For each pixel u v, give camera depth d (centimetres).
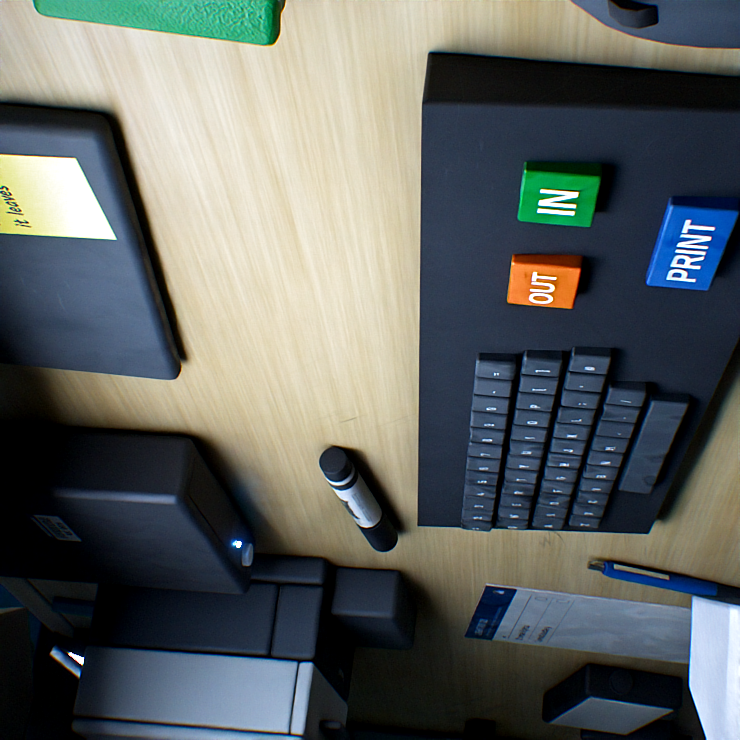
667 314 60.4
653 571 95.3
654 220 53.6
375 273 62.8
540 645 116.0
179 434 82.8
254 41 45.5
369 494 85.9
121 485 80.9
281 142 54.3
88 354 70.9
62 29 49.5
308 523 94.8
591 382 65.6
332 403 76.3
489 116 48.1
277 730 96.3
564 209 52.2
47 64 51.4
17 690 14.9
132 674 99.3
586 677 119.0
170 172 57.1
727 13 39.3
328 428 79.5
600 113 47.7
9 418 83.4
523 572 99.4
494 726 144.4
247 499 91.8
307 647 98.3
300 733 96.1
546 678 126.3
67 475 81.6
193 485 82.1
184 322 69.4
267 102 52.1
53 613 124.4
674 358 64.2
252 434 81.6
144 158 56.4
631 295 59.0
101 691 99.1
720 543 89.6
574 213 52.3
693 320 60.8
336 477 81.6
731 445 75.6
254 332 69.5
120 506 81.8
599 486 77.6
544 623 110.0
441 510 83.7
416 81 50.0
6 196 57.7
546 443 73.8
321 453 83.1
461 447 74.8
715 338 62.3
